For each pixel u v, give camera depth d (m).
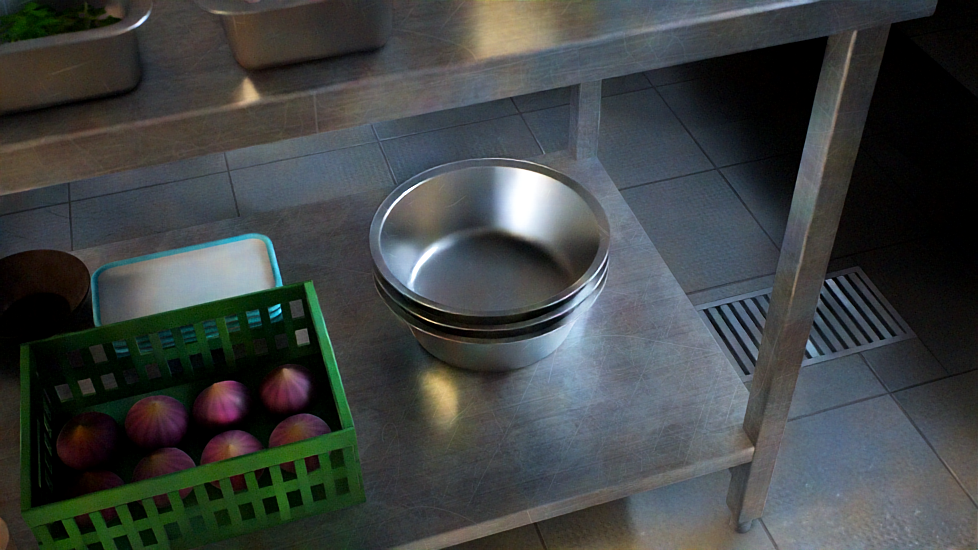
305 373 1.400
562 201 1.534
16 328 1.544
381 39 0.834
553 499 1.321
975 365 1.735
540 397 1.439
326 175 2.119
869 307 1.848
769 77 2.344
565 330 1.455
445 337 1.377
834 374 1.726
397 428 1.405
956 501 1.549
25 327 1.546
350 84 0.815
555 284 1.521
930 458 1.604
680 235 1.975
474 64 0.836
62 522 1.180
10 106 0.776
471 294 1.509
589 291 1.398
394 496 1.328
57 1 0.877
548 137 2.199
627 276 1.606
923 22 2.501
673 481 1.367
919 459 1.603
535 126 2.227
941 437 1.632
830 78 1.021
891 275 1.890
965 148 2.150
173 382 1.447
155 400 1.363
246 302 1.394
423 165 2.138
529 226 1.583
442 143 2.190
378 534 1.289
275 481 1.243
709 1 0.894
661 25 0.869
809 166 1.093
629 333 1.521
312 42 0.815
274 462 1.221
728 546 1.501
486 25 0.872
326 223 1.704
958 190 2.055
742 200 2.045
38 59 0.756
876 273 1.894
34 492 1.183
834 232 1.141
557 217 1.548
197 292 1.502
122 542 1.277
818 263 1.166
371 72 0.825
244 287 1.508
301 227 1.698
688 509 1.546
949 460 1.601
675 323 1.534
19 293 1.590
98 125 0.780
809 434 1.640
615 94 2.309
